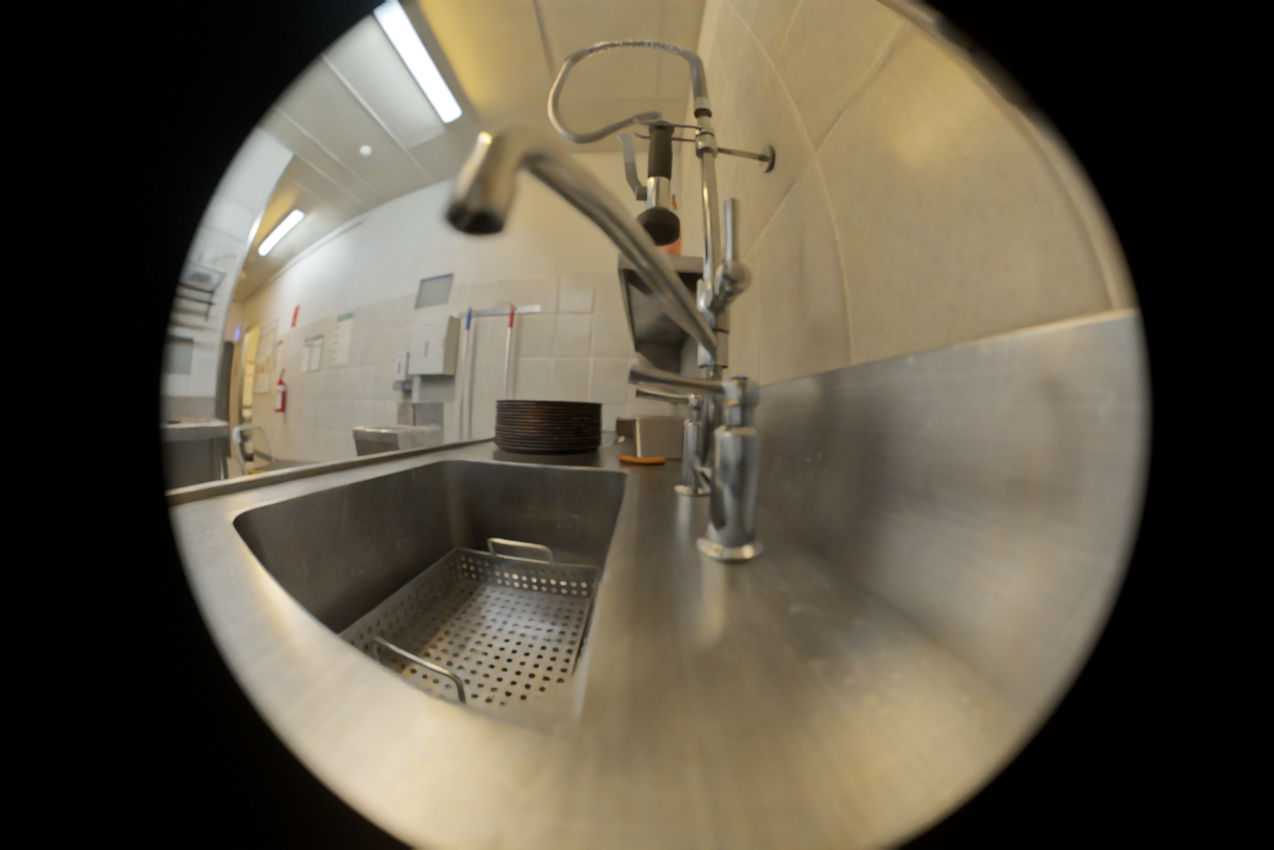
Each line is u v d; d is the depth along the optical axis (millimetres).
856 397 175
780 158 273
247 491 99
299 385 1378
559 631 368
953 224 84
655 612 137
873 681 66
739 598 149
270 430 1341
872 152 125
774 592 152
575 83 866
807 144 206
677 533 252
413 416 1399
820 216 222
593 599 391
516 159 63
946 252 96
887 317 160
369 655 186
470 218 72
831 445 204
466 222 71
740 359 505
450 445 645
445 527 482
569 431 675
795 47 132
